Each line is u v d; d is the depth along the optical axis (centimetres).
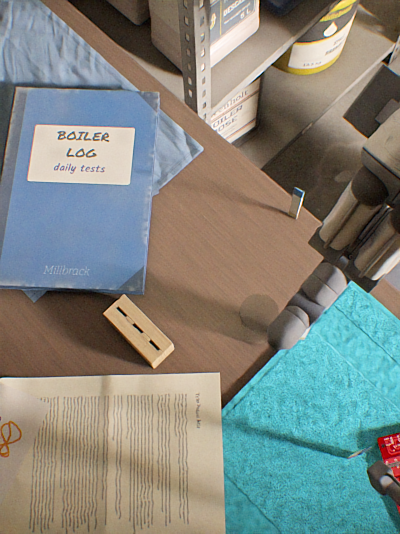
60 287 85.8
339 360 83.2
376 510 77.3
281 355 83.5
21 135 93.3
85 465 80.0
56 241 87.9
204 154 93.7
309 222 89.9
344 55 193.6
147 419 81.7
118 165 91.4
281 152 185.6
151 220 90.5
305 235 89.3
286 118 187.2
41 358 84.6
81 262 86.9
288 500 77.8
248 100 165.7
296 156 194.4
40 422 81.8
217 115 161.5
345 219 31.7
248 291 86.9
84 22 101.7
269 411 81.3
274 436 80.3
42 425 81.7
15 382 83.2
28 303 87.0
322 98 189.0
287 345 37.5
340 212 32.1
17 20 102.0
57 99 95.2
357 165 192.9
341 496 77.8
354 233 33.0
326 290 37.5
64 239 88.0
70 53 99.7
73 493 79.0
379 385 82.0
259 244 89.0
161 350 81.5
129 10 134.5
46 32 101.1
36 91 95.7
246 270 87.8
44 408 82.3
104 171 91.2
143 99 94.8
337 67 192.3
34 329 85.9
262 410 81.4
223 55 133.0
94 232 88.2
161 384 83.1
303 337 82.9
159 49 133.9
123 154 92.0
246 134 181.2
